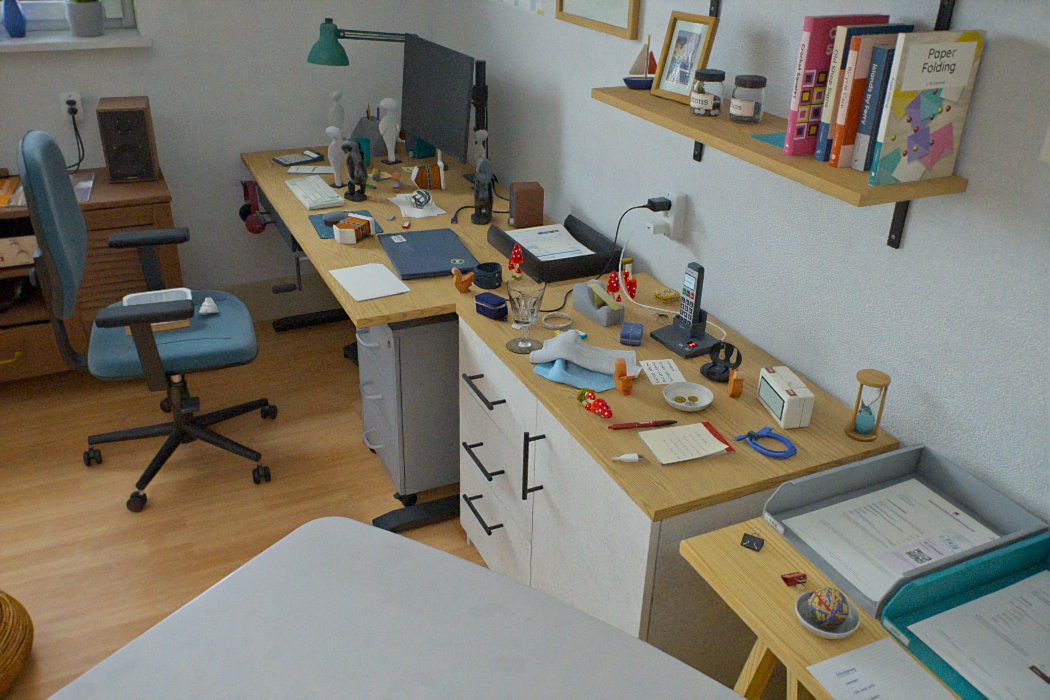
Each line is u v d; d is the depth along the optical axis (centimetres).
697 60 192.3
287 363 347.6
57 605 229.8
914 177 146.9
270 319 381.8
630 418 175.3
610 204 256.8
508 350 199.6
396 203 294.7
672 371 192.6
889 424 174.6
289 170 323.6
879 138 141.1
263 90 342.9
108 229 298.2
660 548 155.6
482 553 237.8
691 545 144.9
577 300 217.5
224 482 278.2
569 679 87.4
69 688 85.0
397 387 247.1
